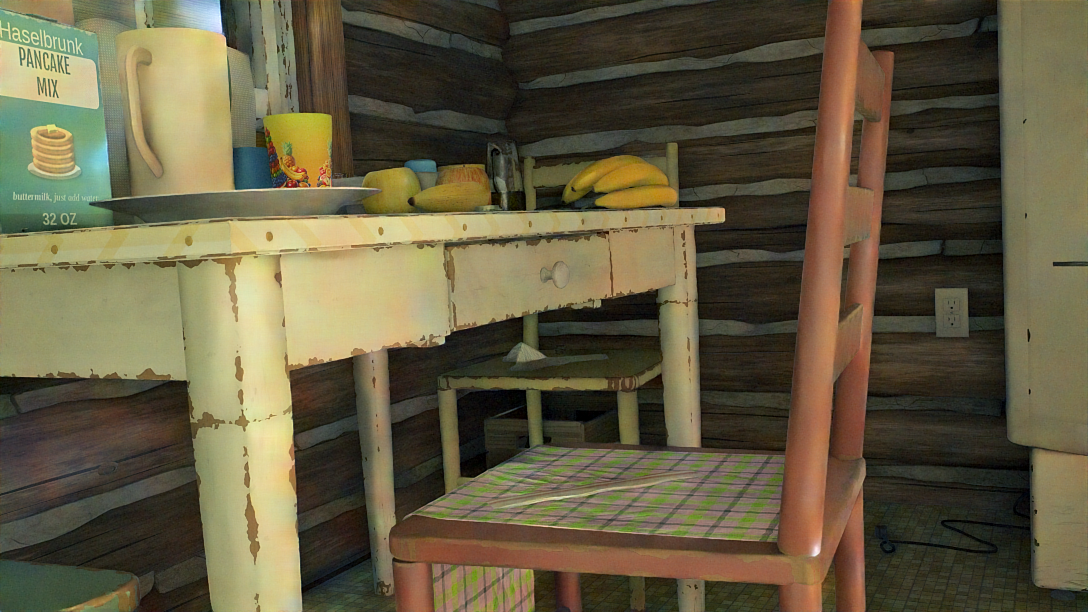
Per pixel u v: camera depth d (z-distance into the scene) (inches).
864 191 40.07
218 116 45.39
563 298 52.54
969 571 80.15
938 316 94.99
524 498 41.19
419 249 40.96
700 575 33.96
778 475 43.17
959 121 94.68
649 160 88.84
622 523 37.55
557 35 112.23
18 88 37.47
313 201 34.98
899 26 96.68
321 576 85.87
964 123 94.49
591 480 44.18
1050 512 70.24
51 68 39.15
